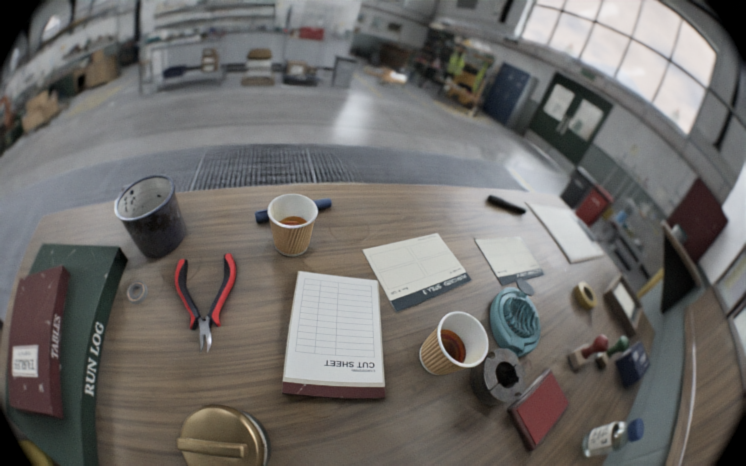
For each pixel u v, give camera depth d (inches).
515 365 9.81
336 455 6.80
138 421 4.79
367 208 16.81
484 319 12.82
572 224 25.88
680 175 83.03
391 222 16.45
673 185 91.20
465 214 19.66
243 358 8.42
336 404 8.24
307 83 156.68
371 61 292.34
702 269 14.08
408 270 13.84
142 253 9.26
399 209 17.67
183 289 8.98
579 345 12.89
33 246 5.42
